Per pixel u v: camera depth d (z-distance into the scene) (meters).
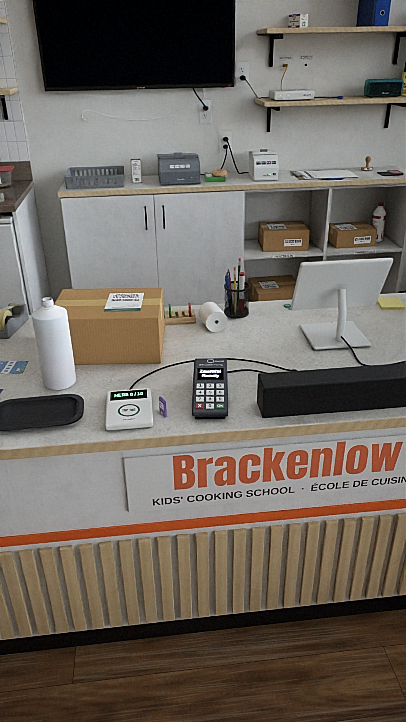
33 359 1.598
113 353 1.548
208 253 3.102
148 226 2.992
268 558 1.546
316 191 3.248
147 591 1.538
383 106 3.160
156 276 3.131
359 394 1.323
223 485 1.397
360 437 1.382
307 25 2.827
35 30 2.801
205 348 1.641
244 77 2.966
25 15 2.767
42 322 1.354
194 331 1.741
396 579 1.655
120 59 2.852
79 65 2.844
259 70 3.001
